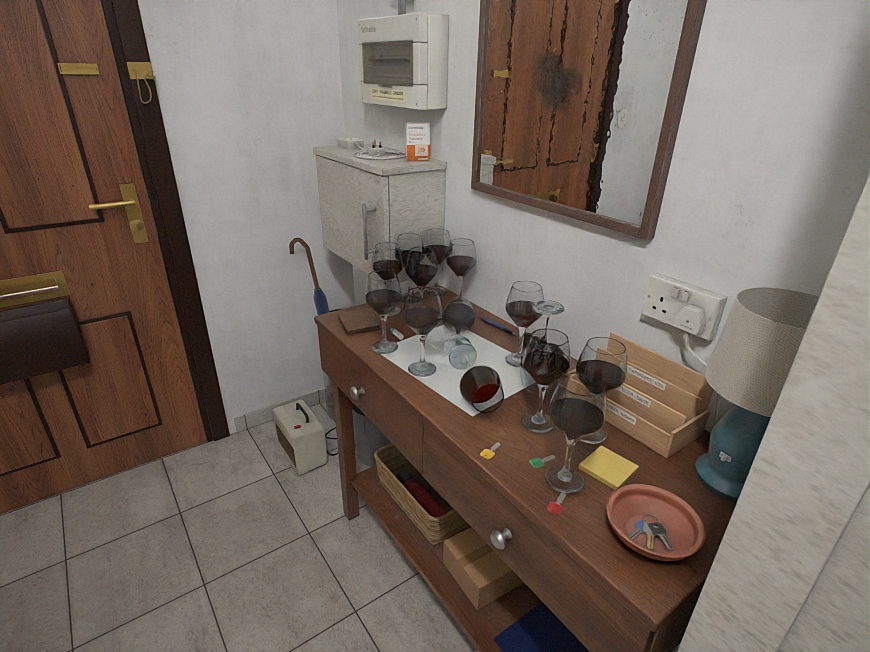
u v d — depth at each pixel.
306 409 2.047
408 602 1.529
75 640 1.412
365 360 1.237
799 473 0.349
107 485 1.930
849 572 0.346
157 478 1.967
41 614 1.477
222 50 1.644
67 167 1.522
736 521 0.397
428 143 1.478
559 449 0.959
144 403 1.931
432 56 1.356
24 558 1.642
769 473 0.366
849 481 0.325
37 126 1.447
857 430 0.314
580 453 0.950
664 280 1.002
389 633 1.444
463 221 1.516
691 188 0.937
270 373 2.209
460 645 1.417
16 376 1.569
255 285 2.015
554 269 1.266
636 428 0.979
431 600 1.536
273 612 1.494
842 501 0.331
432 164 1.475
